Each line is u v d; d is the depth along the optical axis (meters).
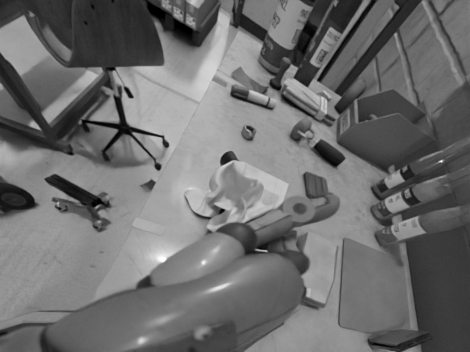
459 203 0.384
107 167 1.175
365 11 0.561
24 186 0.985
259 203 0.304
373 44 0.671
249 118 0.368
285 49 0.408
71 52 0.700
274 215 0.065
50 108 1.059
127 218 1.127
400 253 0.418
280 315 0.060
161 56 0.768
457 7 0.549
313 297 0.261
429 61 0.574
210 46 1.943
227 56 0.403
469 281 0.321
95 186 1.115
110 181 1.156
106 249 1.037
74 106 1.072
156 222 0.238
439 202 0.404
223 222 0.268
